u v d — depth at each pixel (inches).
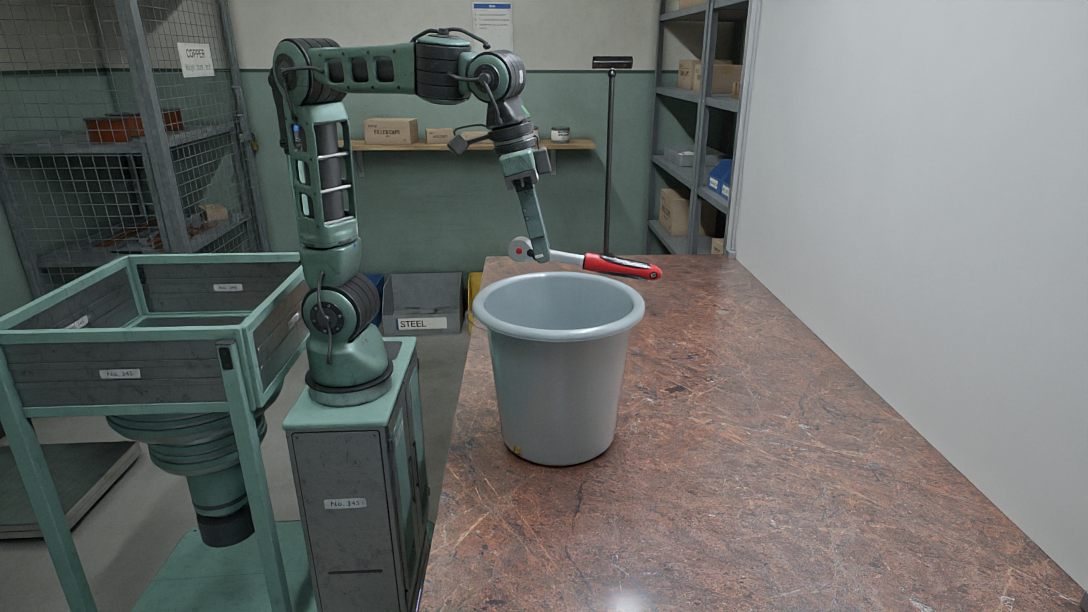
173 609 58.43
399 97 132.76
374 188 139.26
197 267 59.90
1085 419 31.89
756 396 50.26
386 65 37.70
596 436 41.07
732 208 83.14
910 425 46.40
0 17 101.08
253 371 45.10
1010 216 36.60
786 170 67.81
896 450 43.44
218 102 130.52
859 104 52.87
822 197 59.68
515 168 34.92
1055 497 33.78
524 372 38.47
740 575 32.90
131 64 94.52
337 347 49.16
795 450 43.38
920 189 44.87
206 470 53.13
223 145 133.66
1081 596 31.77
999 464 37.74
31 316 47.31
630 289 42.74
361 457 49.47
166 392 45.06
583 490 39.28
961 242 40.73
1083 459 32.04
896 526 36.40
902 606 31.11
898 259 47.64
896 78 47.58
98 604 69.47
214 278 60.32
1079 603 31.36
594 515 37.15
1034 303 34.96
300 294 55.08
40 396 44.56
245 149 131.39
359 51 38.08
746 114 78.80
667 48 133.15
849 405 49.02
